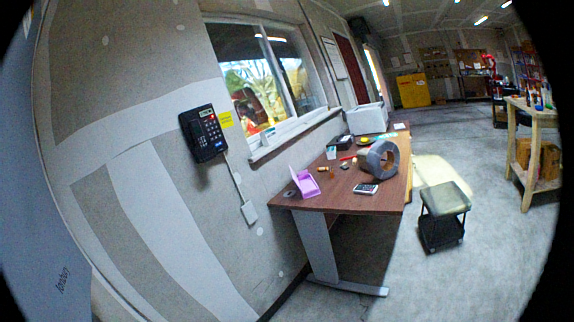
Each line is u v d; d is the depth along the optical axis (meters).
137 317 0.454
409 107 5.107
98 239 0.463
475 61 2.769
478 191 1.096
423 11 2.170
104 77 0.488
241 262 0.948
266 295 1.056
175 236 0.711
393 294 0.869
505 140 1.256
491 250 0.561
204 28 0.825
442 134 2.558
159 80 0.678
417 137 2.912
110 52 0.485
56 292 0.069
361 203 0.771
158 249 0.647
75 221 0.399
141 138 0.633
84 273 0.188
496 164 1.131
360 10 2.477
